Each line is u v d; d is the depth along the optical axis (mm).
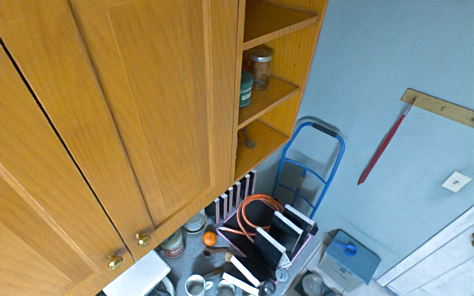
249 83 716
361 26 1179
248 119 721
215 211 1212
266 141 1000
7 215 351
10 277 404
